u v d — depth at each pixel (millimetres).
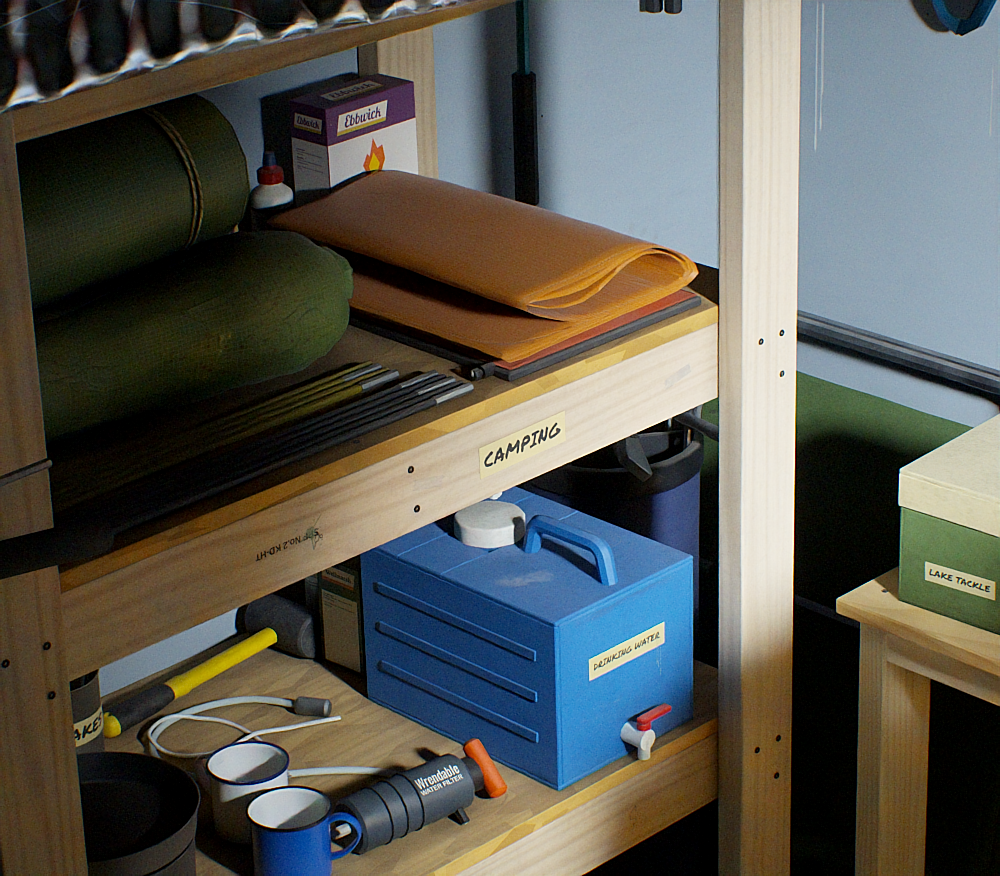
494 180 3571
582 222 3036
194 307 2775
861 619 3156
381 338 2984
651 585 3117
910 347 3685
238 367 2820
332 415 2782
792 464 3153
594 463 3595
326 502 2703
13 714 2446
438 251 2968
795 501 3814
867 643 3203
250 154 3272
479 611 3103
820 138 3724
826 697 3808
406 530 2792
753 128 2949
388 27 2598
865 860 3311
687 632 3186
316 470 2681
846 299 3775
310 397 2820
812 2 3664
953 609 3114
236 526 2628
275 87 3272
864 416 3725
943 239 3626
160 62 439
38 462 2234
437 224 3040
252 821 2906
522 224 3020
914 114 3599
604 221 3739
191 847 2817
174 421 2796
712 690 3298
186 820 2843
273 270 2837
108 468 2674
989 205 3557
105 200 2720
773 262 3033
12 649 2426
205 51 445
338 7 460
